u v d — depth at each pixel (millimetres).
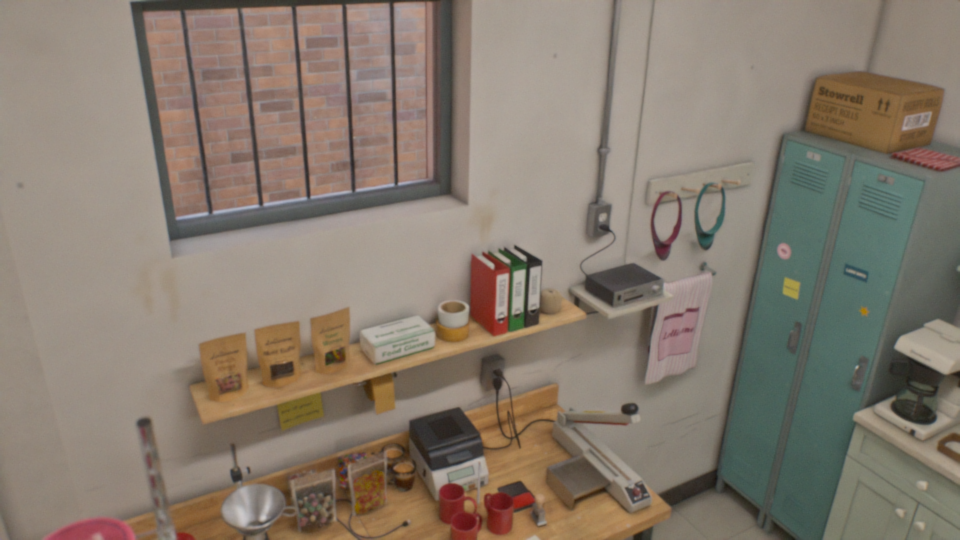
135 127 1831
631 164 2687
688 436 3523
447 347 2372
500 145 2378
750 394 3425
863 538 2967
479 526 2287
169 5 1874
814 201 2934
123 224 1903
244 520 1934
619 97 2543
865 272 2799
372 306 2370
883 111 2737
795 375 3178
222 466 2321
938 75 2899
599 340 2959
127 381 2066
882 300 2761
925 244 2668
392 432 2610
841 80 2877
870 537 2937
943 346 2661
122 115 1806
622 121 2590
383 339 2280
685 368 3151
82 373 1996
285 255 2156
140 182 1885
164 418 2163
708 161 2878
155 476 1275
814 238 2966
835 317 2951
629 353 3080
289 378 2161
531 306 2469
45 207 1800
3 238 1780
